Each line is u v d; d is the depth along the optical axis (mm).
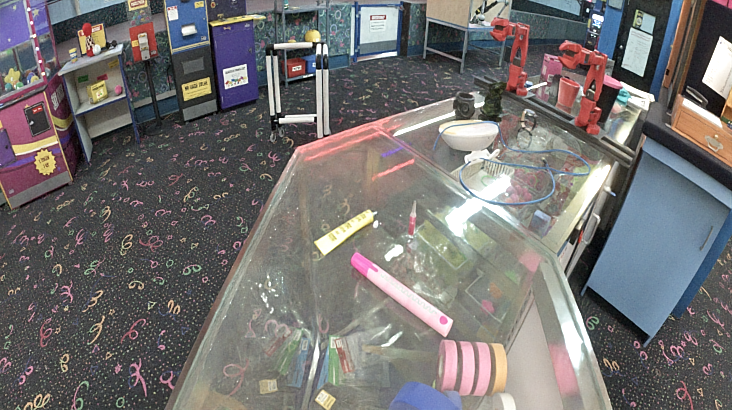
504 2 5237
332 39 4729
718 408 1010
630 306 1440
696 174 946
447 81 4867
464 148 814
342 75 4758
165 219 2085
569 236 641
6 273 1451
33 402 945
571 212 693
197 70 3145
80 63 2227
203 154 2809
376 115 3613
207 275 1745
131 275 1666
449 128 826
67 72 2143
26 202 2018
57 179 2200
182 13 2787
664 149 1055
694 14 1076
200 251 1884
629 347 1419
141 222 2037
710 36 1006
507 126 3668
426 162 813
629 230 1381
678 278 1173
